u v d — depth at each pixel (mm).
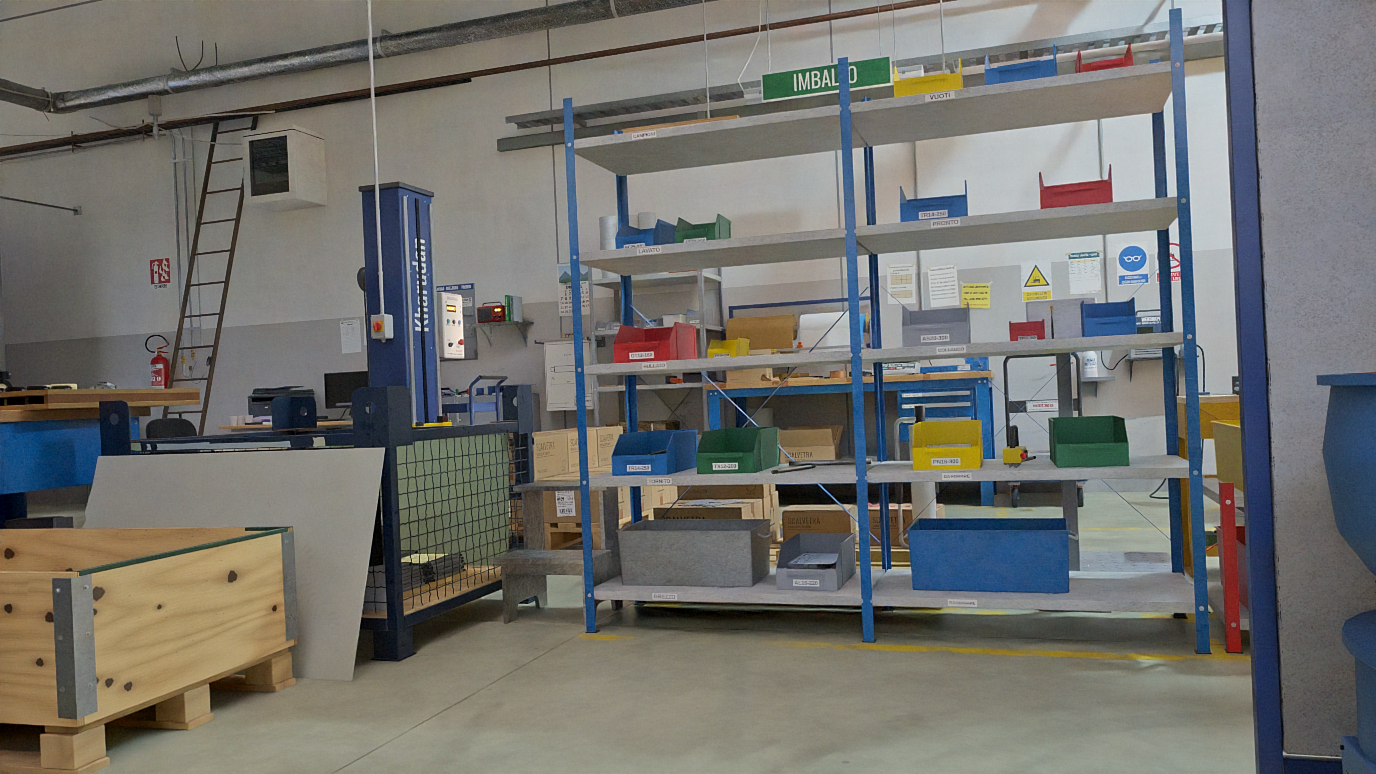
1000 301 7438
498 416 6768
